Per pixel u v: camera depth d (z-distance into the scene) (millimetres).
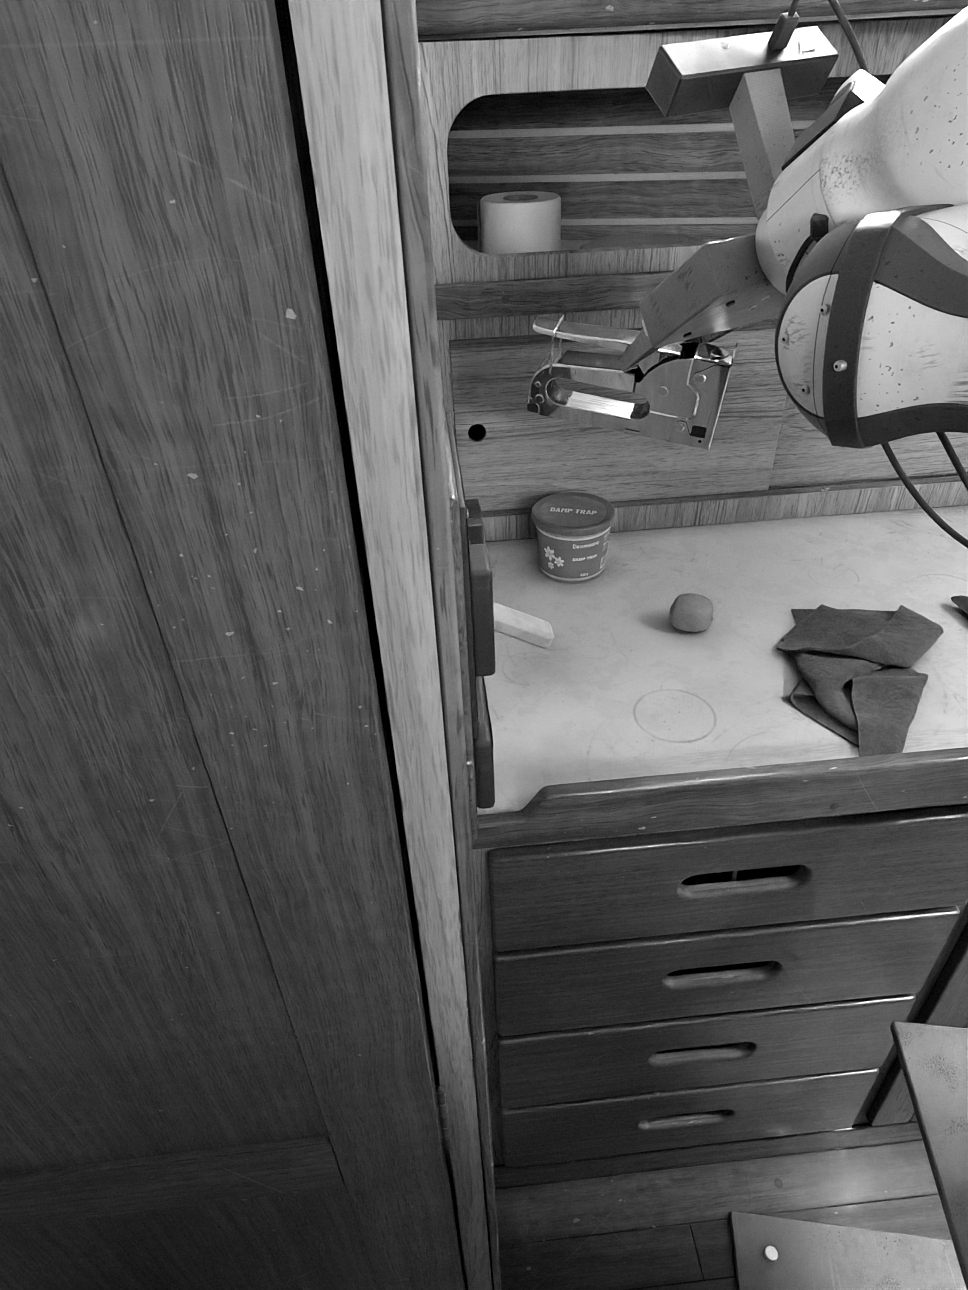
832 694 839
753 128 510
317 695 271
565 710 865
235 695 267
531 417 1066
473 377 1028
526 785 779
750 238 514
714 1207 1237
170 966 358
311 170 276
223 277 193
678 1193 1253
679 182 1218
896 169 403
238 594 245
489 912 860
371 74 189
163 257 190
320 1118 453
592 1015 970
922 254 335
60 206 182
